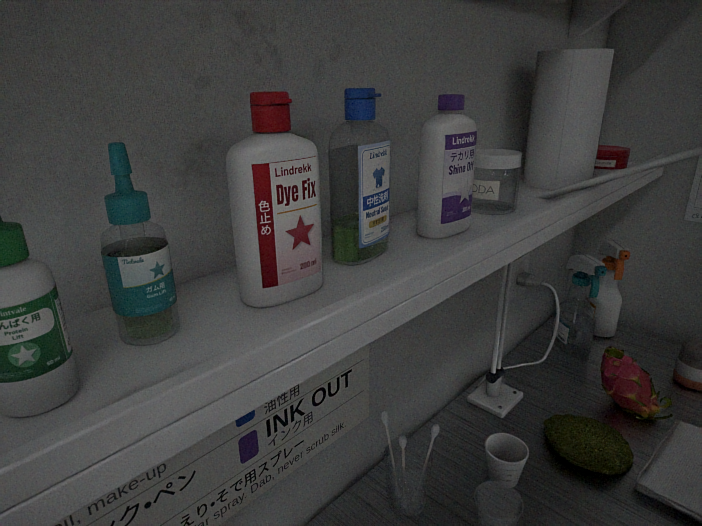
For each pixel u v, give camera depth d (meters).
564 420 0.769
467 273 0.439
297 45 0.446
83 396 0.267
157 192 0.383
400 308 0.372
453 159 0.490
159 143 0.375
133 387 0.275
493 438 0.696
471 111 0.691
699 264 0.995
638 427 0.784
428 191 0.500
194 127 0.393
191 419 0.252
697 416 0.807
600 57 0.664
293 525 0.621
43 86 0.311
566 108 0.689
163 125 0.374
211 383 0.256
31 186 0.320
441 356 0.807
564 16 0.834
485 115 0.722
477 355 0.913
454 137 0.482
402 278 0.368
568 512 0.633
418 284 0.382
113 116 0.346
